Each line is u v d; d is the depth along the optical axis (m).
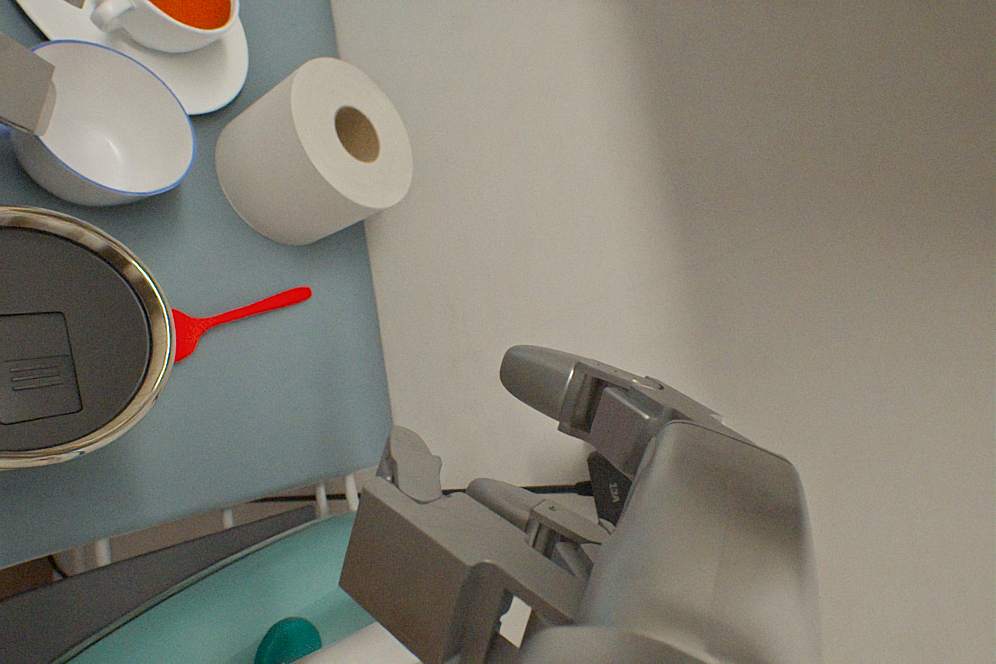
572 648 0.079
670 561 0.101
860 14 0.316
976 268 0.288
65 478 0.328
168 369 0.215
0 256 0.193
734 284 0.354
